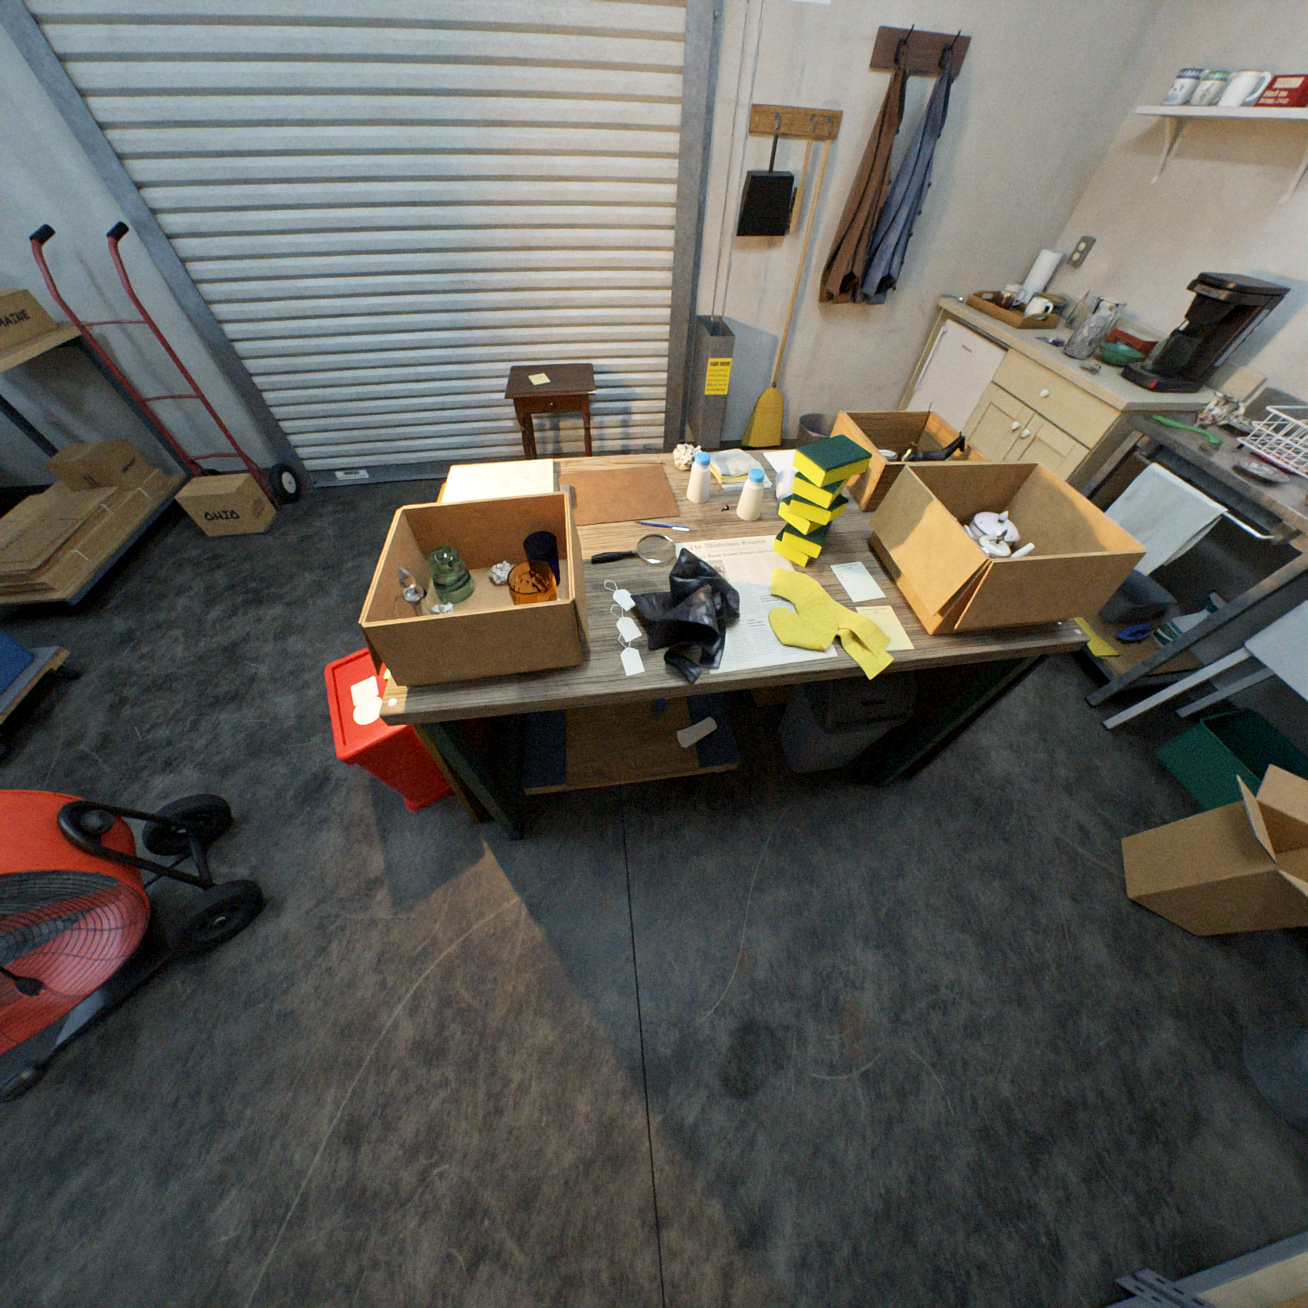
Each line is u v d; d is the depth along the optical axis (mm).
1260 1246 884
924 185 1839
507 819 1240
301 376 2150
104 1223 867
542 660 708
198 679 1719
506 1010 1125
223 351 1994
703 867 1359
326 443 2416
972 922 1273
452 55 1456
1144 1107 1022
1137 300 1866
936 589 783
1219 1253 878
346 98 1500
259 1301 818
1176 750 1554
